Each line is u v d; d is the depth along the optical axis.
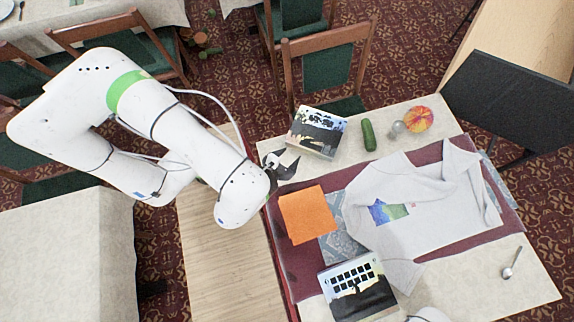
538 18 1.181
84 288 0.865
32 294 0.866
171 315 1.491
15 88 1.316
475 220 0.872
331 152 0.950
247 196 0.541
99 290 0.863
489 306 0.787
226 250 1.024
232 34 2.244
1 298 0.867
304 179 0.961
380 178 0.941
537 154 1.079
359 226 0.885
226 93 2.025
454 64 1.114
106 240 0.954
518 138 1.062
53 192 1.291
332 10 1.434
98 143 0.640
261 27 1.664
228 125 1.226
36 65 1.219
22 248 0.923
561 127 0.923
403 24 2.185
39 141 0.532
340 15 2.258
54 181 1.312
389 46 2.109
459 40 2.094
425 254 0.847
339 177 0.955
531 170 1.685
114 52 0.583
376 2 2.292
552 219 1.571
